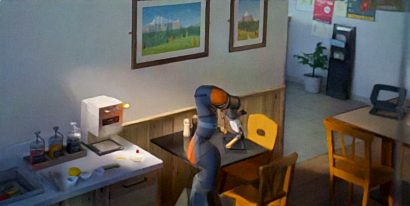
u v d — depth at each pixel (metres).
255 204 4.145
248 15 5.194
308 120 7.248
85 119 4.011
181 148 4.396
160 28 4.566
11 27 3.781
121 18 4.327
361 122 5.071
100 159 3.825
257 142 4.894
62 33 4.024
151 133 4.634
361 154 6.236
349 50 8.132
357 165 4.644
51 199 3.301
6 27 3.759
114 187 3.624
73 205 3.448
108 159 3.826
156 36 4.550
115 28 4.303
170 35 4.641
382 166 4.888
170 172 4.817
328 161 6.015
